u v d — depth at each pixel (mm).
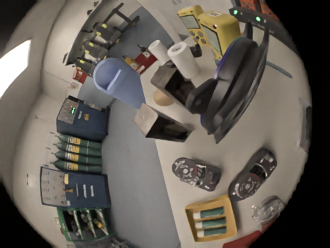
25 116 958
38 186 622
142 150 1394
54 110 1911
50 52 974
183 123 171
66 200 805
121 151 1767
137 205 1052
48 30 511
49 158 1272
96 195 1357
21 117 767
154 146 1268
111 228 1132
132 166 1422
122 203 1258
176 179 140
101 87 897
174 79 94
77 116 1905
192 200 104
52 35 697
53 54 1061
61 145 1572
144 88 304
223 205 67
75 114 1905
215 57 123
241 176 63
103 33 1121
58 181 945
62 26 686
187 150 148
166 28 1338
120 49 1654
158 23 1294
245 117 95
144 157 1319
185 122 169
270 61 54
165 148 179
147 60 1802
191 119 162
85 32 1069
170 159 163
